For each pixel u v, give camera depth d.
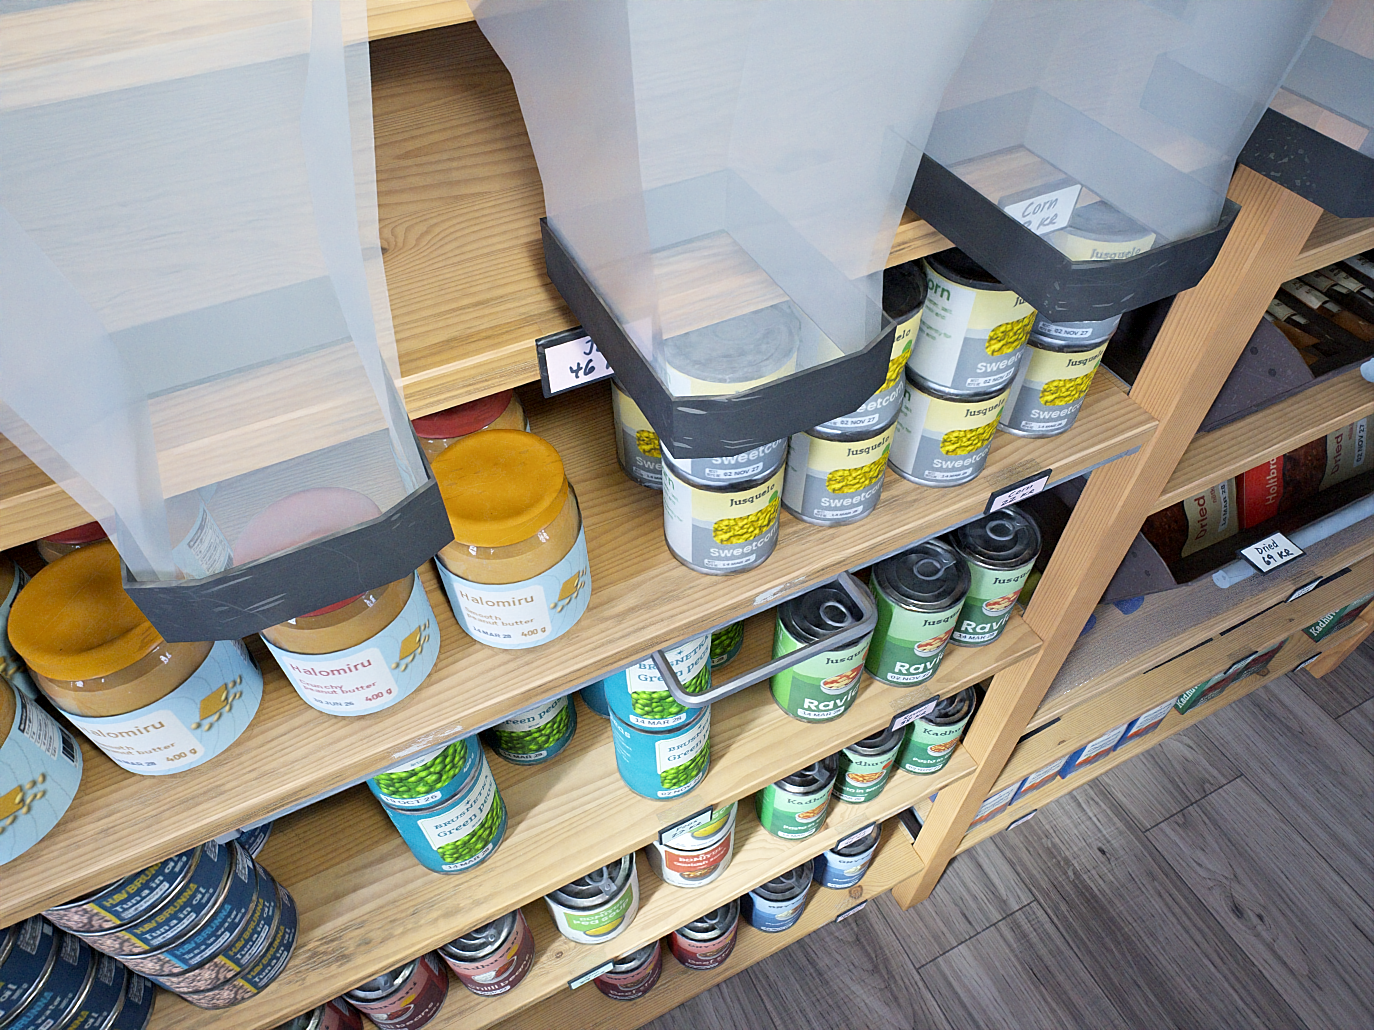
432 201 0.369
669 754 0.622
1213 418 0.611
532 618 0.439
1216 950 1.263
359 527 0.192
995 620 0.739
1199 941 1.271
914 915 1.298
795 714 0.718
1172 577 0.696
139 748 0.394
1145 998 1.225
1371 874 1.328
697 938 1.007
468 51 0.464
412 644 0.424
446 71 0.449
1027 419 0.555
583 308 0.261
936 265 0.442
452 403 0.311
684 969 1.089
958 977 1.244
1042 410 0.548
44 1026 0.505
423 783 0.539
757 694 0.738
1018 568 0.684
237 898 0.538
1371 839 1.362
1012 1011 1.216
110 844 0.405
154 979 0.540
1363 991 1.227
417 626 0.424
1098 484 0.646
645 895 0.864
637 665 0.534
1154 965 1.251
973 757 0.952
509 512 0.399
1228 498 0.820
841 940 1.277
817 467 0.487
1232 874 1.330
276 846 0.661
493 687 0.455
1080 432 0.569
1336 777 1.426
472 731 0.464
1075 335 0.504
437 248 0.346
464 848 0.620
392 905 0.633
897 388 0.457
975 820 1.173
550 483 0.410
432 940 0.619
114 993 0.552
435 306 0.322
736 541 0.477
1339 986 1.231
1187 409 0.576
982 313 0.444
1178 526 0.792
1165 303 0.608
